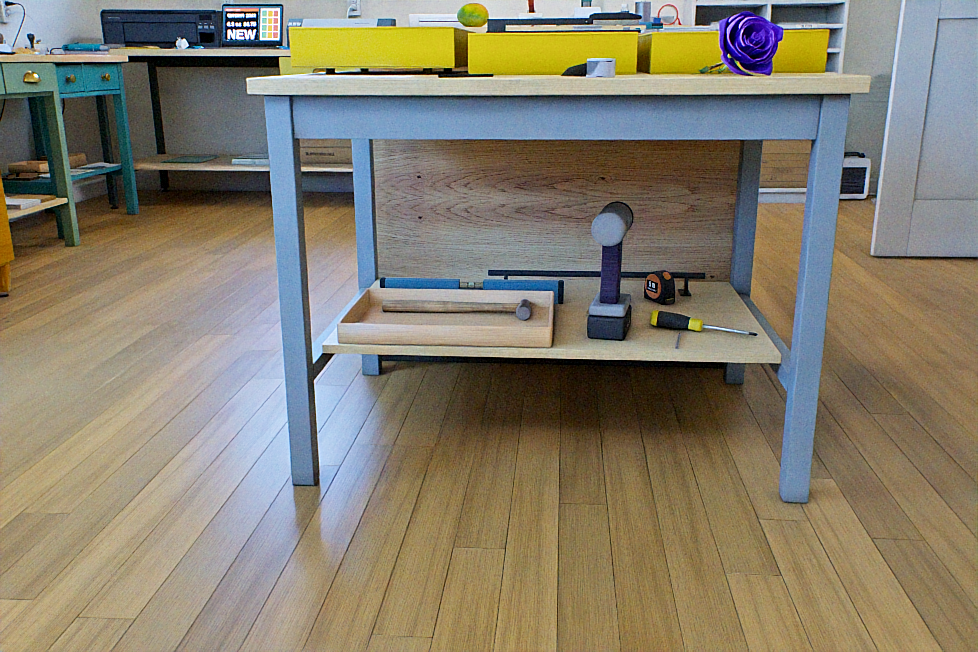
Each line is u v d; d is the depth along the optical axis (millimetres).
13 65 3313
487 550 1445
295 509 1579
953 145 3369
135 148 5299
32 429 1927
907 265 3371
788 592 1334
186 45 4488
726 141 2112
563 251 2215
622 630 1245
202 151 5271
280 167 1503
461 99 1458
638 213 2174
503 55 1632
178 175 5315
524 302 1853
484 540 1475
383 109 1473
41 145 4456
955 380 2191
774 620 1268
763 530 1505
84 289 3074
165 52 4389
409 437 1873
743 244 2073
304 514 1562
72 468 1744
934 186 3414
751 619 1270
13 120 4343
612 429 1909
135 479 1696
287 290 1562
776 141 4711
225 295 2992
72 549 1459
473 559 1420
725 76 1424
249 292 3029
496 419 1963
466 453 1796
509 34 1620
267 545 1464
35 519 1555
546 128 1460
